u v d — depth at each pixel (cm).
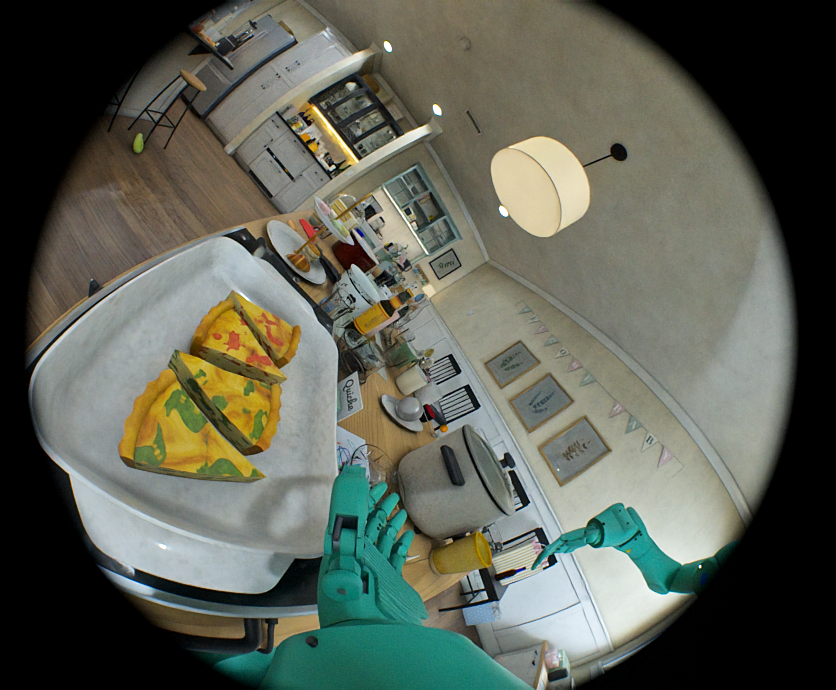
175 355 10.2
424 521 32.9
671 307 87.7
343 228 59.8
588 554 83.2
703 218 35.2
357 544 6.5
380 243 223.9
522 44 43.2
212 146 135.8
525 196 77.8
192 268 14.8
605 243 128.4
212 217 116.4
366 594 5.2
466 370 286.4
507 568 92.9
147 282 8.3
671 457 84.3
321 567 6.9
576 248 169.5
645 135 38.8
